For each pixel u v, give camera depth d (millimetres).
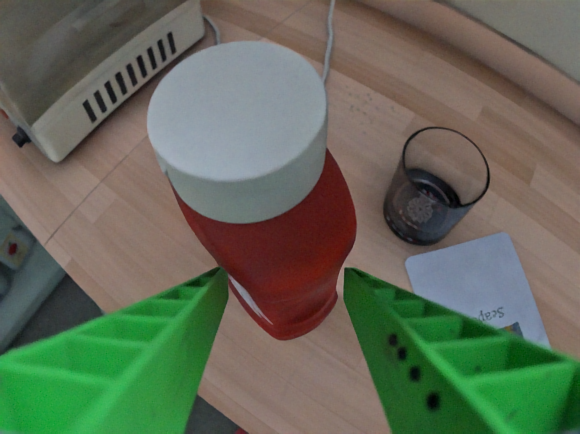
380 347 91
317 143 99
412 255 391
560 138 470
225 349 348
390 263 387
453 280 378
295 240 118
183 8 443
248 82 104
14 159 438
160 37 443
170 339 71
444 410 50
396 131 460
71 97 379
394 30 549
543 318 360
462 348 64
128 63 425
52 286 1236
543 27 428
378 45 530
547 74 462
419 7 522
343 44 528
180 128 99
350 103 477
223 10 563
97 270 377
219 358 344
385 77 500
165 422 63
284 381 336
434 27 534
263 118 99
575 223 411
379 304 94
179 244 392
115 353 63
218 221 116
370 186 425
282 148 95
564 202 423
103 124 460
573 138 472
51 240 390
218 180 93
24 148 446
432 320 80
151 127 99
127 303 363
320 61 510
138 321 79
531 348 59
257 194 99
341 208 124
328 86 489
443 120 471
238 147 96
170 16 434
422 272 381
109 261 382
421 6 518
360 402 328
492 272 382
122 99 453
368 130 459
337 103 476
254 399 329
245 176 92
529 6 419
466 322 78
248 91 103
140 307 90
